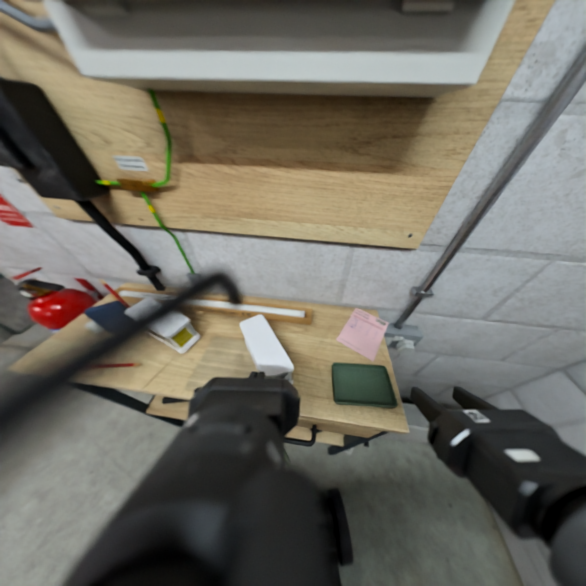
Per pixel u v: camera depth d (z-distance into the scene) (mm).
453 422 172
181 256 511
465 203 332
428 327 590
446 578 701
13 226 512
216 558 63
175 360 417
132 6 165
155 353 429
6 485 845
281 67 179
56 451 937
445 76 170
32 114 273
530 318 507
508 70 215
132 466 904
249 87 219
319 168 308
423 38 157
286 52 172
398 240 379
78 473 881
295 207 358
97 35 179
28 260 610
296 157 301
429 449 988
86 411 1071
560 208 319
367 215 351
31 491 833
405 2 143
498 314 511
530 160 281
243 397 173
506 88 225
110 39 180
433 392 953
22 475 870
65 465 900
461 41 156
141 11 166
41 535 746
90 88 274
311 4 153
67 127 313
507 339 582
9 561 700
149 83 221
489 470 145
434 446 180
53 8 171
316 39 164
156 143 312
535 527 126
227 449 94
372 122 260
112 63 191
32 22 211
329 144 284
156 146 316
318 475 900
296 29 162
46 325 567
